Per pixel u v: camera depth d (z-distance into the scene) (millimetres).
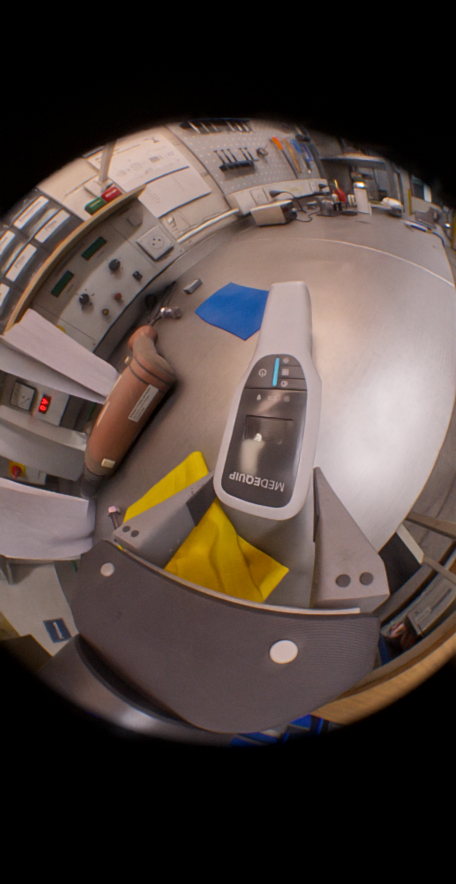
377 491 109
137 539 62
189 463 186
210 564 136
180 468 195
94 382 256
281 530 136
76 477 343
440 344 90
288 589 115
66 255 128
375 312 138
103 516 260
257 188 217
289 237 262
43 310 175
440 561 332
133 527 69
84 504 249
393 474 105
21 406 234
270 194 247
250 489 102
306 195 272
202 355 237
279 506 92
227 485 110
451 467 476
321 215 254
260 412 113
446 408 85
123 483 247
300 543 126
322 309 172
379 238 143
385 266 135
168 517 79
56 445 248
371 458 118
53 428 251
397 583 344
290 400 106
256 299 220
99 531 259
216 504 150
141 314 445
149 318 392
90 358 264
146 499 212
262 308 212
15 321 117
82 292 224
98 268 209
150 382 201
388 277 132
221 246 402
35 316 131
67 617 360
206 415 204
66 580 457
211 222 307
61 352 192
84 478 232
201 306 281
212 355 228
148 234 214
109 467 232
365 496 113
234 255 324
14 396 206
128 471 247
